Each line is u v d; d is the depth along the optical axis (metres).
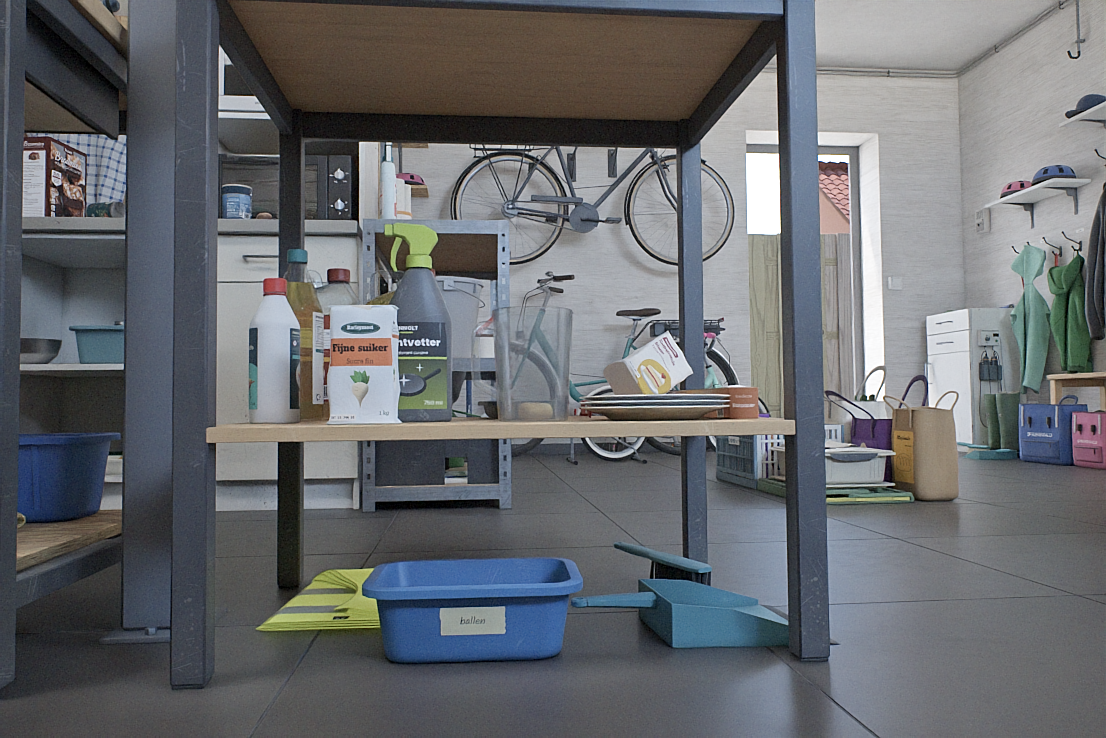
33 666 1.076
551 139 1.629
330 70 1.392
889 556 1.775
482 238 2.928
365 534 2.153
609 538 2.049
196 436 0.994
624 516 2.446
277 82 1.441
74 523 1.369
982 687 0.961
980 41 5.434
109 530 1.335
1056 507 2.550
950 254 5.861
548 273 4.975
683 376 1.573
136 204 1.235
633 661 1.071
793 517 1.078
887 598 1.398
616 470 4.129
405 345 1.175
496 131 1.618
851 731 0.837
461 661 1.070
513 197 5.167
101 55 1.238
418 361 1.176
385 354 1.078
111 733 0.851
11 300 0.976
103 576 1.648
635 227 5.302
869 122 5.841
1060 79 4.896
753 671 1.026
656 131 1.652
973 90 5.740
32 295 2.921
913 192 5.853
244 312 2.647
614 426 1.049
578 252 5.588
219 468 2.619
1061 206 4.894
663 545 1.941
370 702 0.933
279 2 1.156
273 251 2.665
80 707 0.926
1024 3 4.918
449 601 1.059
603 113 1.612
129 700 0.947
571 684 0.986
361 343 1.078
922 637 1.166
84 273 3.150
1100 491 2.976
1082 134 4.723
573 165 5.502
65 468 1.378
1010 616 1.274
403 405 1.171
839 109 5.822
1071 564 1.670
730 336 5.671
